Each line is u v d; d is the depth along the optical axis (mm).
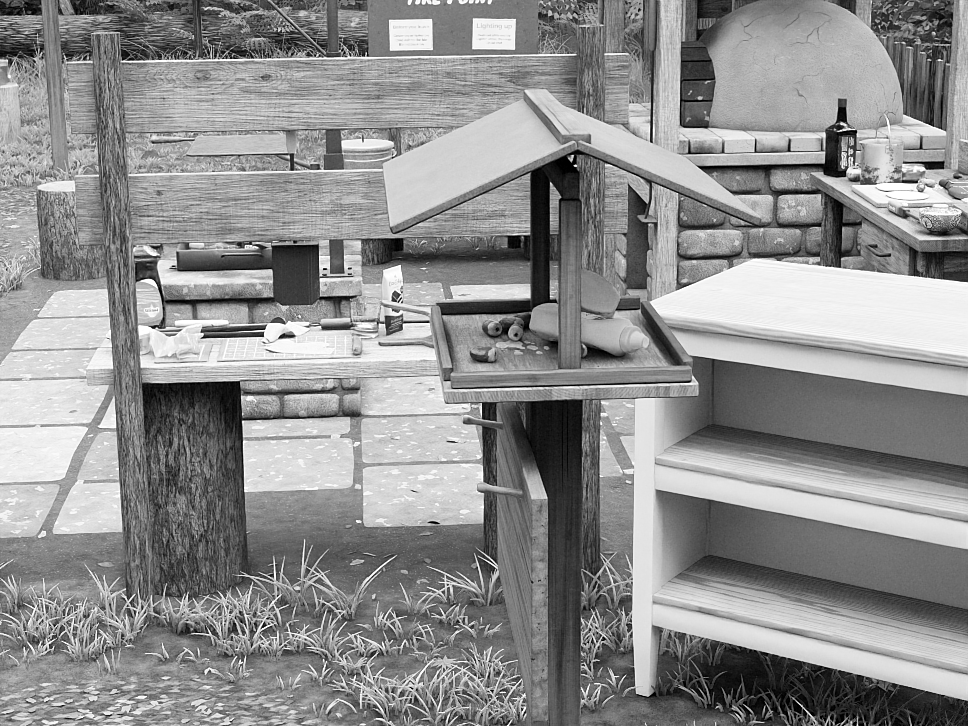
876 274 4093
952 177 6101
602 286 2667
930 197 5606
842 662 3699
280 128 4237
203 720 3907
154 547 4572
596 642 4294
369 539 4985
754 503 3731
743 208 2402
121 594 4612
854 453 3847
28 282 8347
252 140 6447
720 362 4023
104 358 4456
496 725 3872
